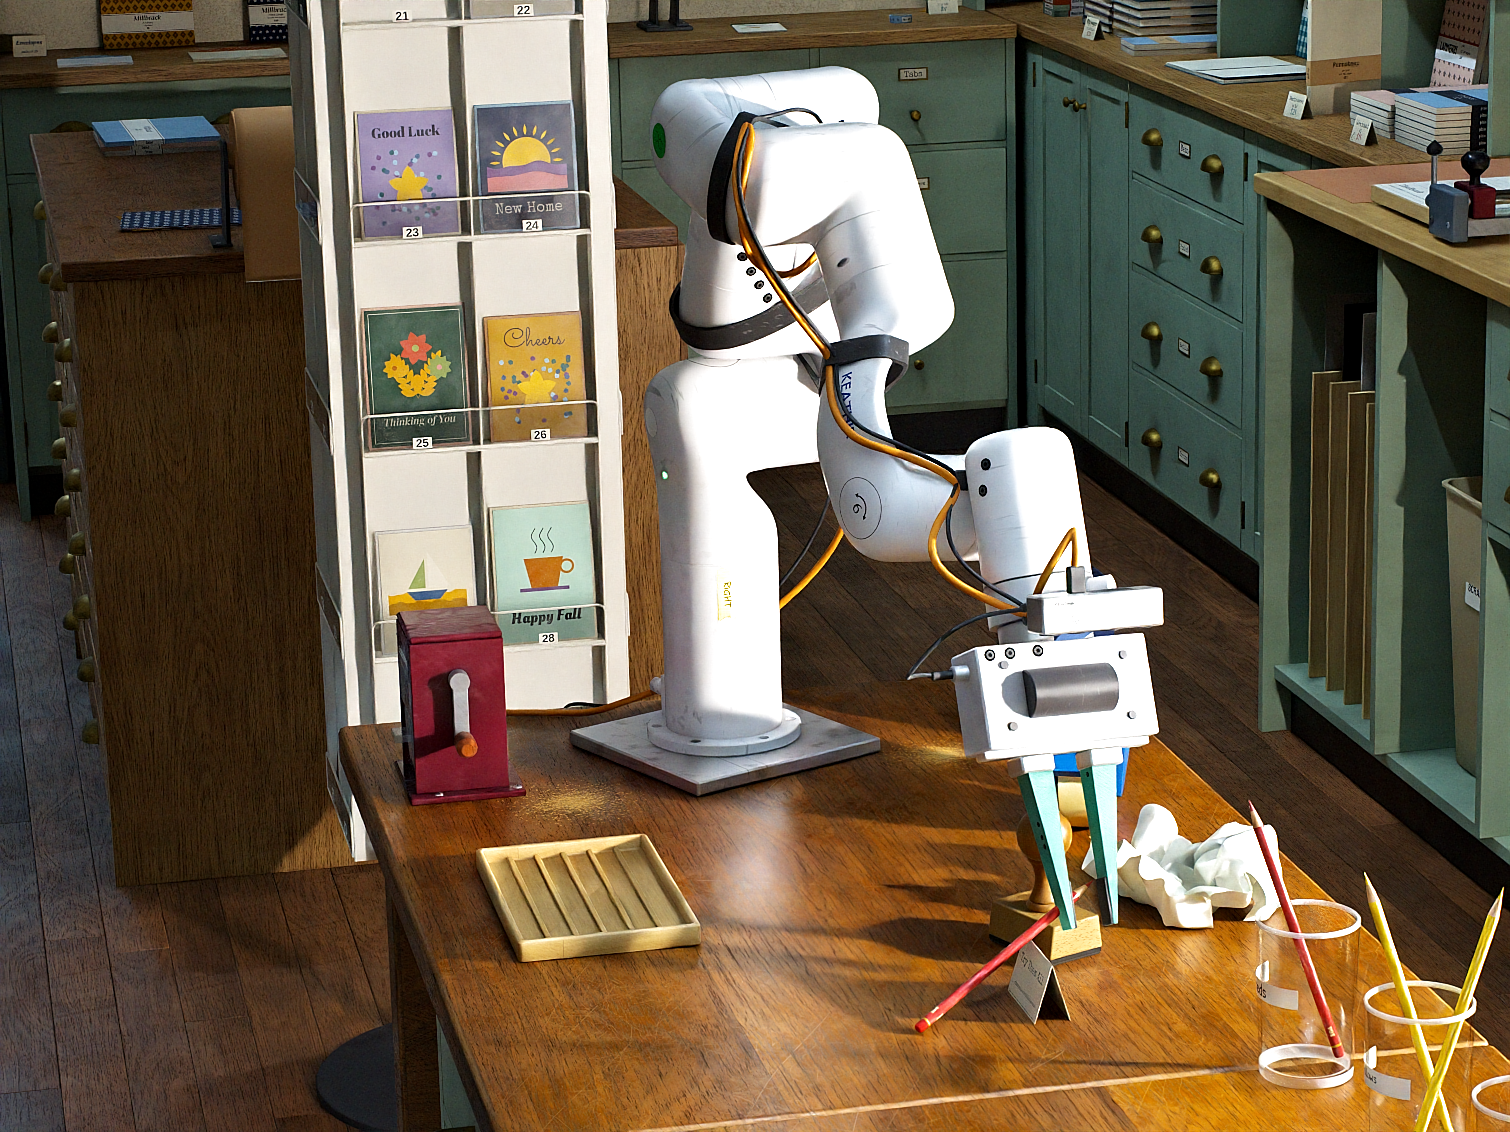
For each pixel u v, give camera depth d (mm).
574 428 4530
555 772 3122
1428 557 5660
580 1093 2468
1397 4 6689
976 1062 2503
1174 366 7187
